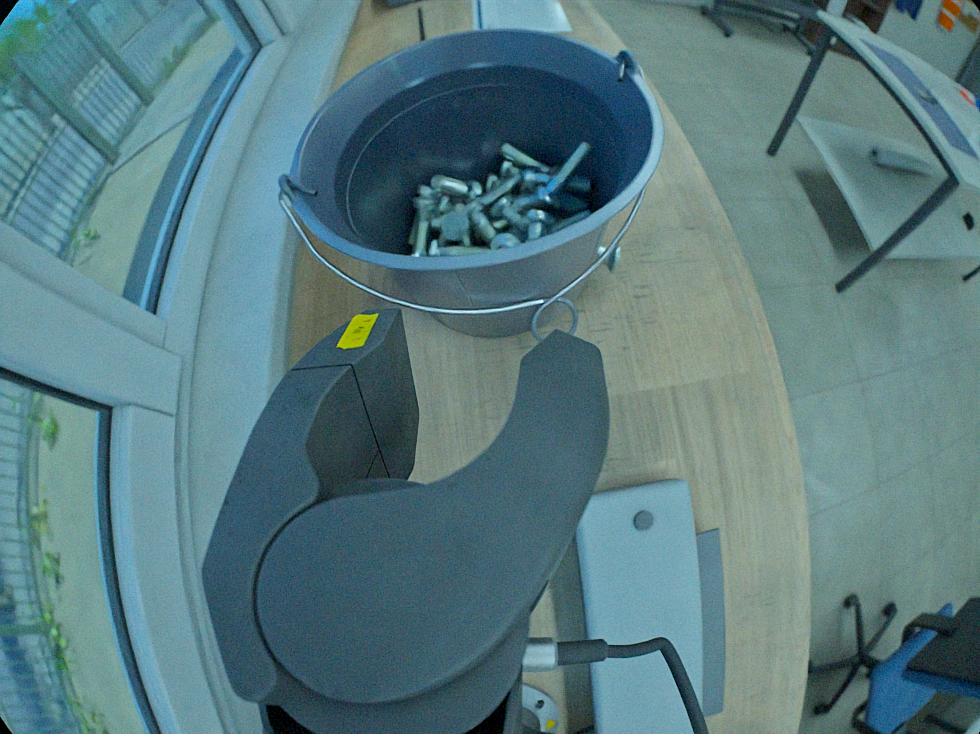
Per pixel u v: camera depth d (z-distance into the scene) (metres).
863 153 1.163
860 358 1.221
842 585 0.993
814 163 1.503
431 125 0.414
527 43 0.322
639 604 0.308
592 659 0.092
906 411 1.118
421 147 0.433
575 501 0.078
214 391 0.350
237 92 0.447
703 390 0.421
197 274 0.374
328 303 0.509
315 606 0.060
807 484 1.139
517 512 0.076
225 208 0.425
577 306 0.465
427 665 0.055
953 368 1.100
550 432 0.091
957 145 0.475
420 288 0.344
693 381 0.425
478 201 0.436
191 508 0.319
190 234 0.360
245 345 0.359
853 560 1.011
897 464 1.071
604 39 0.624
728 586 0.356
